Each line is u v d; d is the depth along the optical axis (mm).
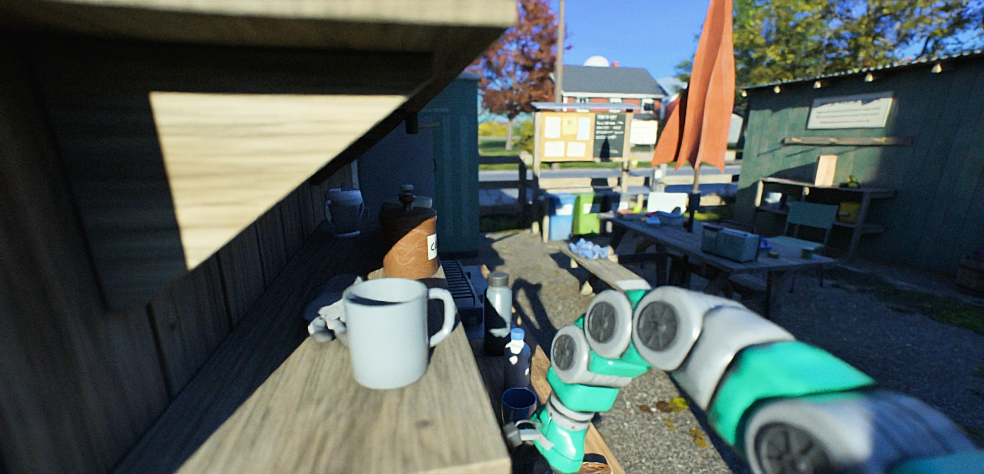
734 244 2594
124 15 216
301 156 312
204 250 316
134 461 320
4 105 252
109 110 281
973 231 4247
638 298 418
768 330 325
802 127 5830
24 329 254
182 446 334
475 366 445
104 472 309
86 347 297
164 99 286
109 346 319
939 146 4450
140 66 278
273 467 311
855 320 3502
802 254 2681
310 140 311
